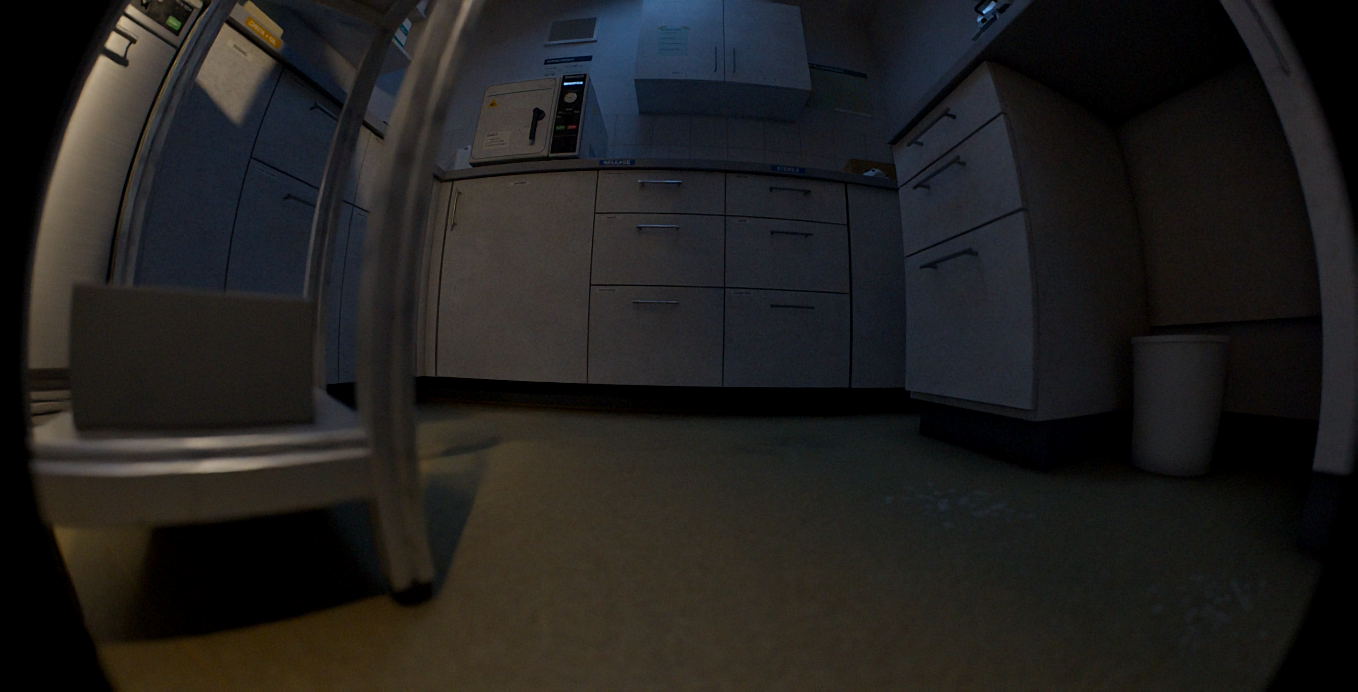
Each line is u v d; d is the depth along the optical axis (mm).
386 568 233
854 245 1407
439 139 266
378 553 241
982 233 707
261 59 398
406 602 236
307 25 786
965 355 781
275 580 193
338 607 202
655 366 1375
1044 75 557
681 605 303
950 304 840
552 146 1348
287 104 533
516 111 1348
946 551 359
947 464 698
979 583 282
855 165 1639
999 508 447
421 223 263
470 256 1357
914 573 326
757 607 299
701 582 343
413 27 1278
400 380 253
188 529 177
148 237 244
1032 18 418
